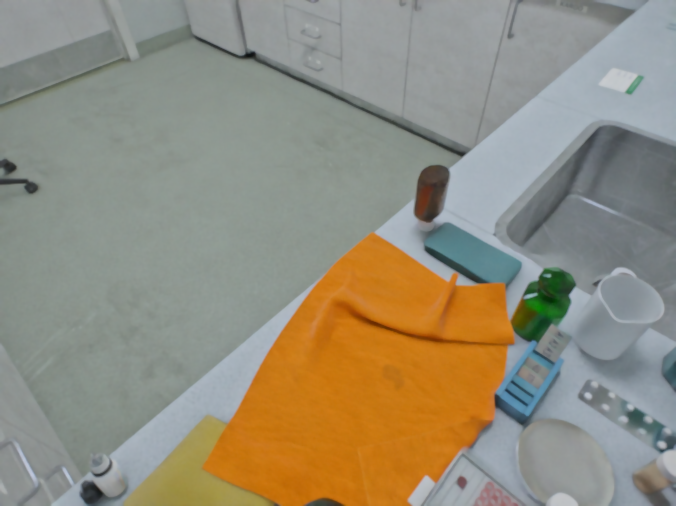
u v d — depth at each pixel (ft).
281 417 1.712
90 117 8.737
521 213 2.522
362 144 7.886
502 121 6.478
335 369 1.840
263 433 1.673
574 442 1.594
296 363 1.853
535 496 1.486
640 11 4.233
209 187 7.203
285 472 1.538
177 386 4.919
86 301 5.734
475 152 2.816
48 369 5.101
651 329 1.931
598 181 3.281
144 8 9.980
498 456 1.601
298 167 7.492
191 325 5.447
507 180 2.625
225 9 9.414
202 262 6.128
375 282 2.138
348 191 7.045
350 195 6.979
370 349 1.894
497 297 2.038
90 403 4.815
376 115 8.508
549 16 5.242
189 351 5.207
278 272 5.972
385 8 6.766
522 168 2.696
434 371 1.823
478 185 2.602
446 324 1.941
